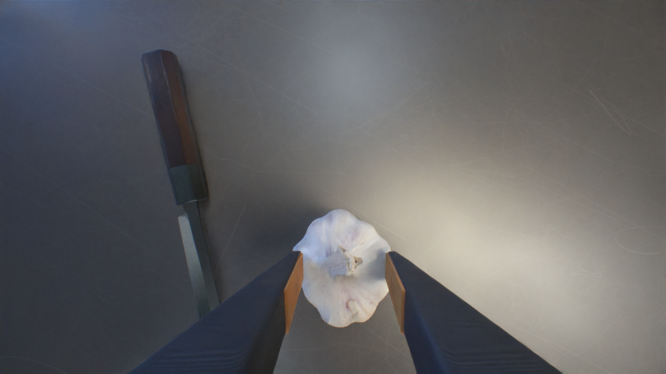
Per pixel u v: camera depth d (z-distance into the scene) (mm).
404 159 254
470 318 81
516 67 255
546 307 242
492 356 65
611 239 243
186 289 255
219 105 264
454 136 254
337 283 135
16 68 274
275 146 259
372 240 148
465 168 251
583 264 243
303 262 143
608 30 254
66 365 255
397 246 250
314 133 259
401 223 251
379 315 247
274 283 104
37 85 272
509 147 251
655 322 238
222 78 265
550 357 239
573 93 252
